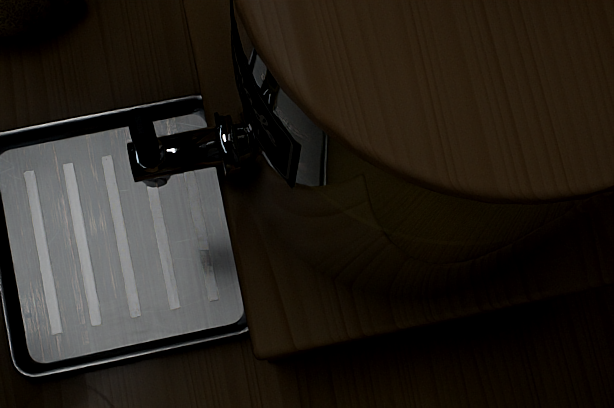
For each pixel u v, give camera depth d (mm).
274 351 615
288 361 763
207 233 771
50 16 764
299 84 367
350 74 368
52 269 762
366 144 365
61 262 763
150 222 771
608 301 780
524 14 373
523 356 771
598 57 372
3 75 787
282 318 617
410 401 762
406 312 621
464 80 369
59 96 786
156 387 756
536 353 771
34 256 763
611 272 630
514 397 766
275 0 371
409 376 765
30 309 757
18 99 785
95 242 767
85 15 797
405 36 371
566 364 771
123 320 759
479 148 366
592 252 631
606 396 769
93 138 778
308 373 762
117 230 768
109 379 756
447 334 771
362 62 369
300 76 367
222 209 774
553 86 370
